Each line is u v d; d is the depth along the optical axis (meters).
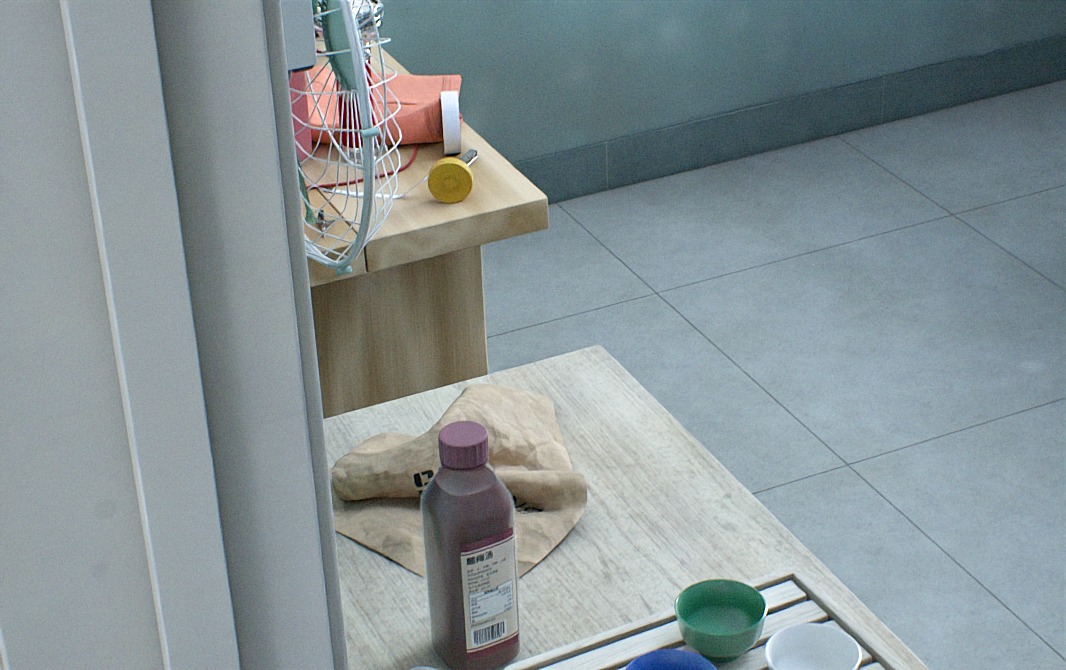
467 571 1.540
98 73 0.705
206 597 0.817
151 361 0.761
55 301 0.746
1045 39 4.267
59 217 0.732
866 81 4.121
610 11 3.812
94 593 0.807
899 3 4.079
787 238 3.781
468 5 3.684
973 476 3.110
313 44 0.953
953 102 4.237
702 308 3.574
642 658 1.473
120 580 0.809
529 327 3.541
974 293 3.582
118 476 0.788
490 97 3.784
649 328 3.522
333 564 0.854
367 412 1.924
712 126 4.011
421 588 1.692
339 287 2.412
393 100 2.600
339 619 0.868
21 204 0.724
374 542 1.741
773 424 3.253
